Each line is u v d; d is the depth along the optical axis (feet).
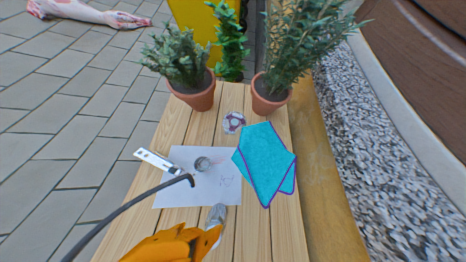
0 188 2.908
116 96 4.058
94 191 2.960
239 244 0.895
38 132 3.383
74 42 4.766
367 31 0.928
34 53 4.347
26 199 2.852
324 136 0.969
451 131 0.569
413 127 0.653
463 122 0.552
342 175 0.668
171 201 0.951
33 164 3.099
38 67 4.156
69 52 4.550
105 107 3.852
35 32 4.698
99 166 3.173
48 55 4.385
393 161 0.611
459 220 0.535
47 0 4.783
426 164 0.612
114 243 0.838
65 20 5.145
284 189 1.088
